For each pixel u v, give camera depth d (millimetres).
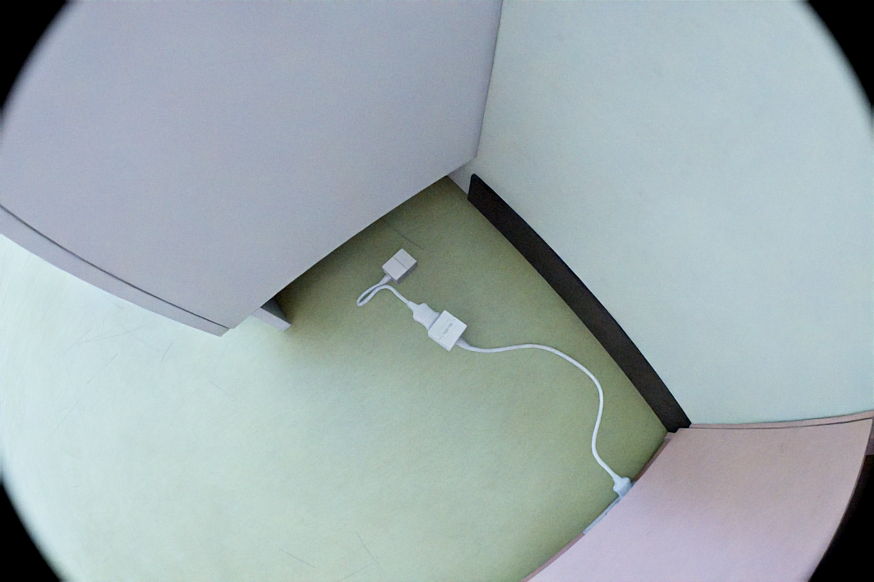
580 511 368
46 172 71
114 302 449
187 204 179
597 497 374
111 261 151
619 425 407
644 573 186
